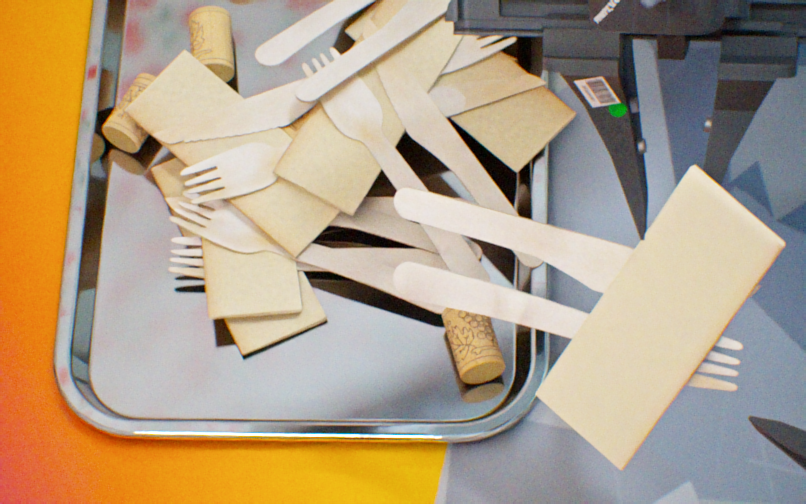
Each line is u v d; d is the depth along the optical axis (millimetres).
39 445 1186
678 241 895
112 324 1216
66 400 1178
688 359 905
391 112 1227
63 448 1184
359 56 1219
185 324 1214
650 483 1159
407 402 1186
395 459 1173
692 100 1265
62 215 1250
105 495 1171
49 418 1193
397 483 1166
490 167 1250
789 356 1189
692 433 1171
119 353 1208
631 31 792
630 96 893
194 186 1250
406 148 1258
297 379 1196
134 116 1235
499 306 954
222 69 1269
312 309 1210
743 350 1192
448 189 1245
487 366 1173
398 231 1226
